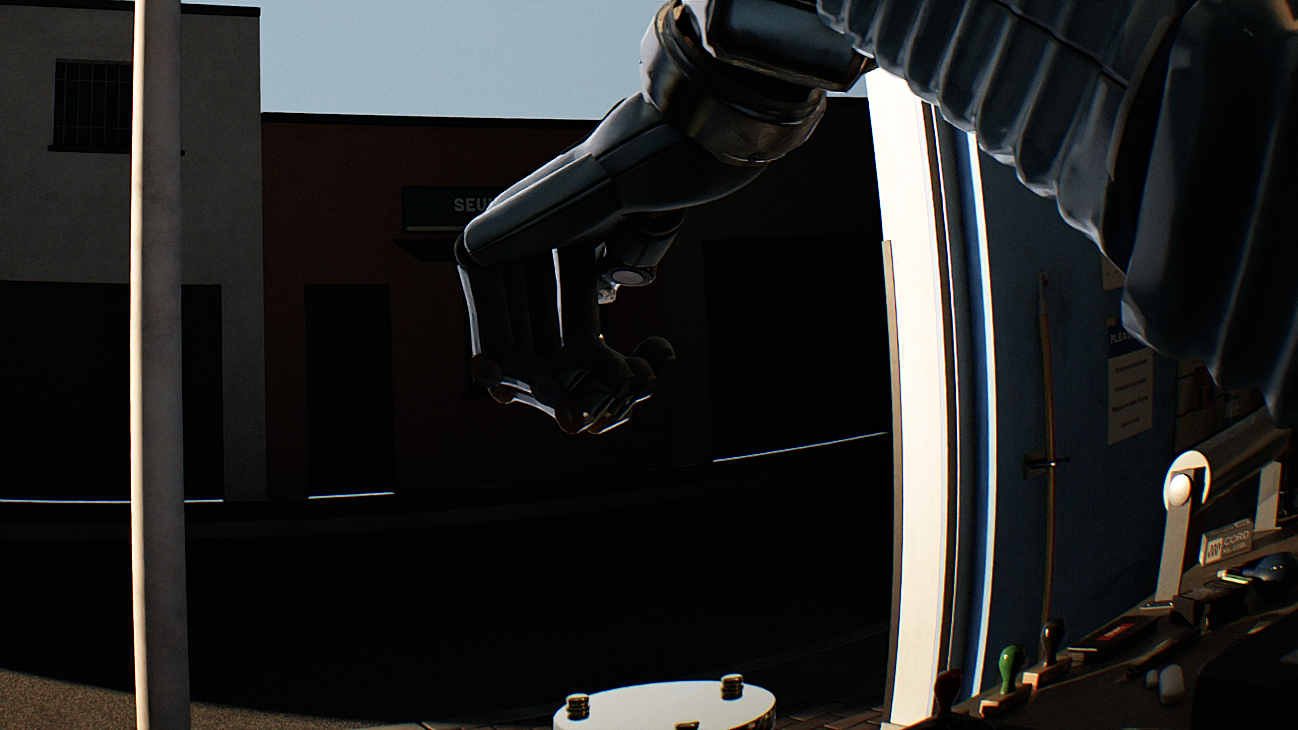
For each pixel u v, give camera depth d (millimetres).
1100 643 762
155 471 3463
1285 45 129
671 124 376
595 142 407
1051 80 192
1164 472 2141
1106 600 2005
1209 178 141
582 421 436
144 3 3924
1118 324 2212
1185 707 533
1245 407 2249
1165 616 777
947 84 226
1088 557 2026
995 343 2117
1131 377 2183
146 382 3548
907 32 250
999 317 2137
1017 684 751
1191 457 872
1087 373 2156
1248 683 441
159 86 3829
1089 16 186
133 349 3611
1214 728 455
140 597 3357
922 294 2363
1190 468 859
